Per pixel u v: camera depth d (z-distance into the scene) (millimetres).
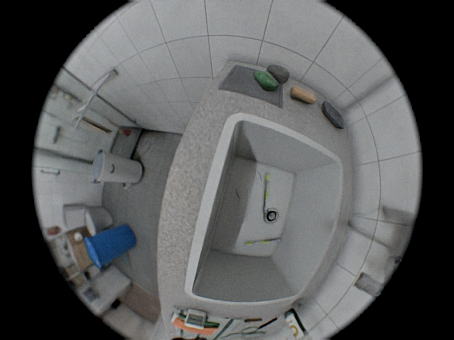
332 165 205
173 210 160
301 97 184
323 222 191
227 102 195
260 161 400
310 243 201
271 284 182
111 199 972
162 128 1046
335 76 121
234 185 397
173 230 154
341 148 190
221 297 133
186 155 175
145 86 367
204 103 194
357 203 145
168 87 401
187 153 176
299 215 307
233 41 155
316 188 264
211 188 166
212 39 152
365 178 131
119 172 662
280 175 406
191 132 182
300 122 193
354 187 167
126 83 298
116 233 653
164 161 1083
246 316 104
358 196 148
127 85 318
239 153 380
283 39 105
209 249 343
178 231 154
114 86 282
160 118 795
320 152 186
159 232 152
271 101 198
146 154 1094
